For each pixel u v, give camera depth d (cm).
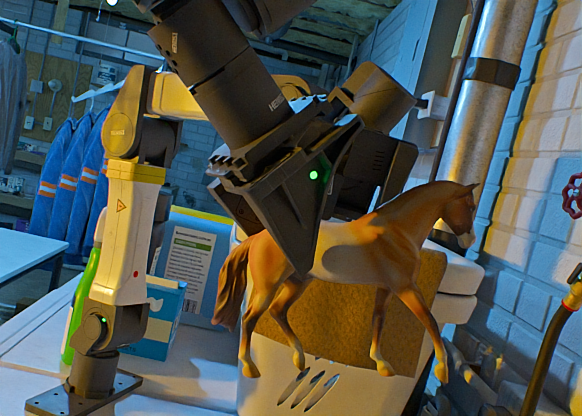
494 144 130.9
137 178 83.9
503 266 124.8
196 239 132.7
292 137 46.6
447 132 163.3
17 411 81.6
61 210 303.1
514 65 127.2
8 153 343.6
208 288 134.2
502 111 129.4
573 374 92.6
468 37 160.4
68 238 302.7
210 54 43.5
